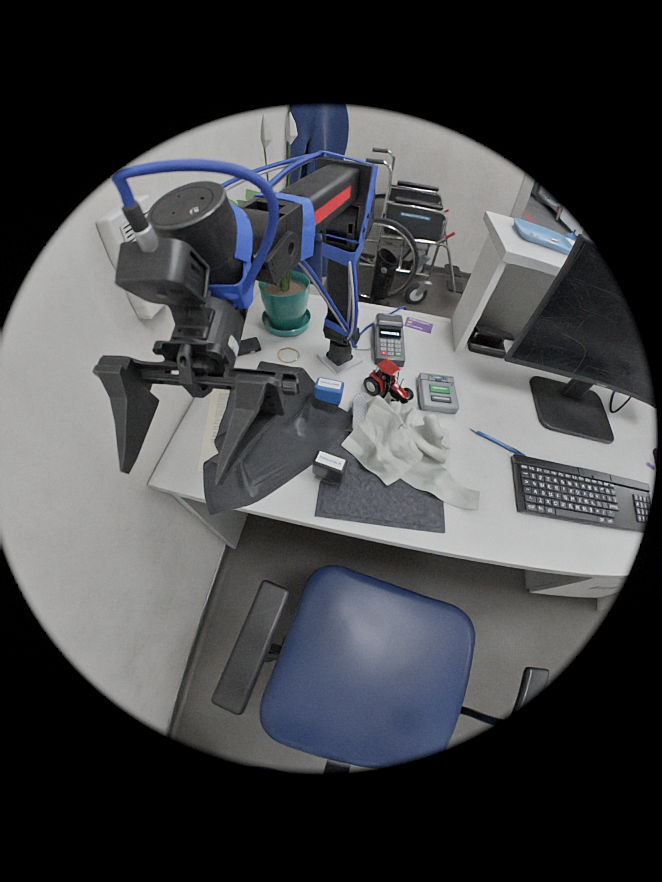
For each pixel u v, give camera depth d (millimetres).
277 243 263
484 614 1107
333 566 771
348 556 1224
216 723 878
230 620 1075
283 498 582
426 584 1171
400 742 545
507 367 814
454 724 566
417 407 719
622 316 477
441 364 805
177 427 668
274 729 560
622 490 596
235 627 1063
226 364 237
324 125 814
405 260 2478
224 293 234
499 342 838
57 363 340
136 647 621
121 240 357
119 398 215
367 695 603
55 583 379
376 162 1490
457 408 691
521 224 667
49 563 367
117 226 341
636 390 606
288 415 690
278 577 1169
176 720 862
